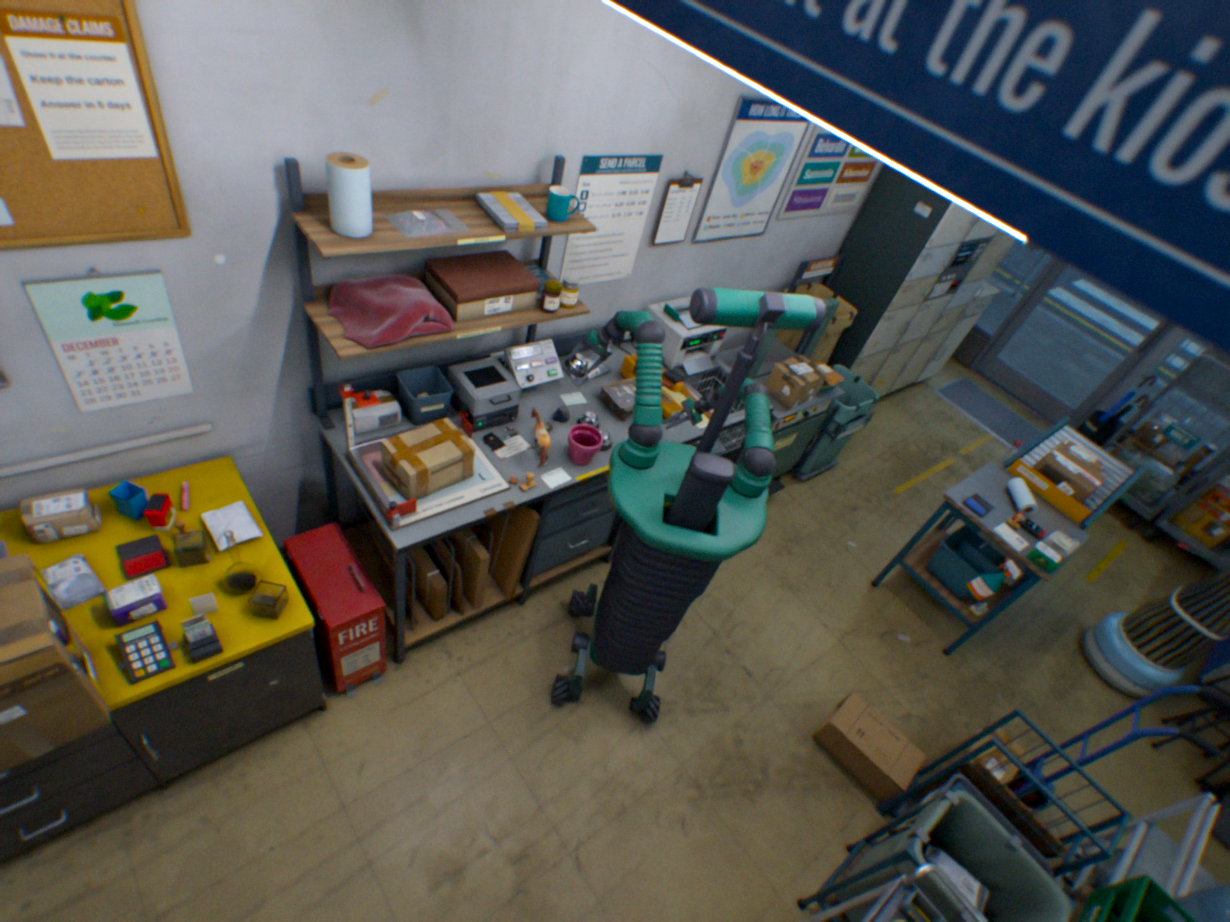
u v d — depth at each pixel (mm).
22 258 1601
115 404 1981
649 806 2578
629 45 2219
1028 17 291
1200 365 4725
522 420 2690
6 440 1865
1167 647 3438
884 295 3949
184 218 1740
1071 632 3917
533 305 2362
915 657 3467
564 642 2993
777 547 3784
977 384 5920
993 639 3709
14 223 1537
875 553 3965
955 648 3472
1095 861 2117
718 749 2820
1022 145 308
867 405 3948
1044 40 289
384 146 1949
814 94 378
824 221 3764
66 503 1936
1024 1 290
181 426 2168
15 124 1423
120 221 1662
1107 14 271
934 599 3815
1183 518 4629
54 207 1562
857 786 2864
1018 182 314
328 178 1729
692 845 2516
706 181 2918
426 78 1890
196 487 2209
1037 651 3731
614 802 2554
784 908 2443
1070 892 2262
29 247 1594
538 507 2594
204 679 1907
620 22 2141
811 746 2943
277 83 1676
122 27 1422
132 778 2026
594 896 2312
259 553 2097
